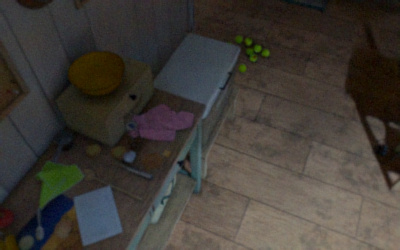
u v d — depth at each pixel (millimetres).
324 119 2793
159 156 1521
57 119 1557
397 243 2199
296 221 2282
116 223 1341
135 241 1436
